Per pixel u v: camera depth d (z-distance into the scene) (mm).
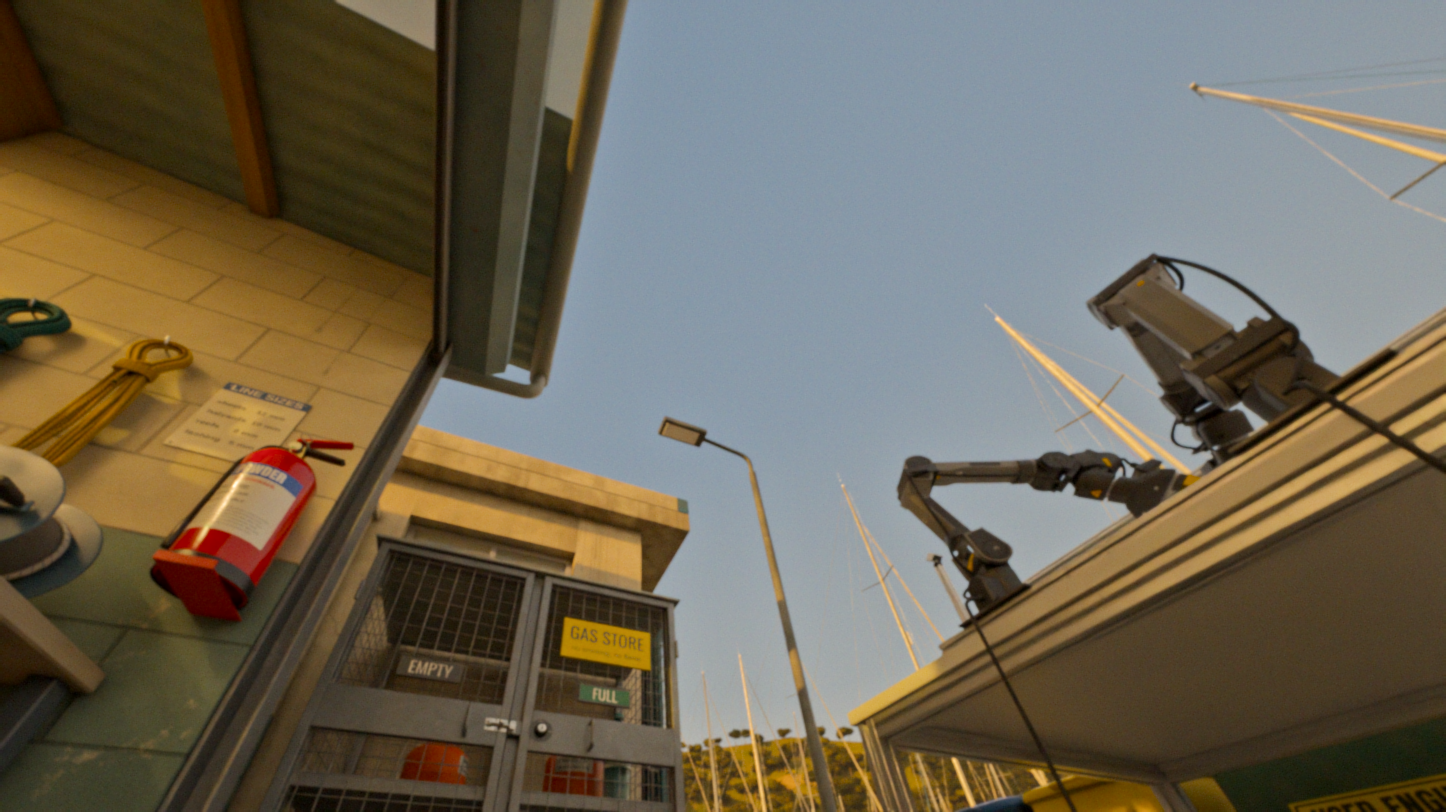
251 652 982
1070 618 748
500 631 2012
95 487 1057
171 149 1857
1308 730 1126
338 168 1877
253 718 915
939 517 1021
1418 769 1104
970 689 874
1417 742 1112
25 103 1673
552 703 2197
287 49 1638
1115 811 1587
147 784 798
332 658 1303
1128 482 973
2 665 754
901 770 1021
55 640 742
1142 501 969
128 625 924
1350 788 1184
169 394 1268
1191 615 777
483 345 1895
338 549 1246
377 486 1346
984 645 855
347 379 1536
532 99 1394
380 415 1492
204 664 930
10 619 667
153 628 936
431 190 1906
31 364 1180
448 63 1229
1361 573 697
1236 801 1354
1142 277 765
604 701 1506
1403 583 716
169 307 1452
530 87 1369
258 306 1594
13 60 1615
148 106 1757
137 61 1671
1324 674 941
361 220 1994
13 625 674
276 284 1696
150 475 1118
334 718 1219
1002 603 851
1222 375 653
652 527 3056
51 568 838
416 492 2648
